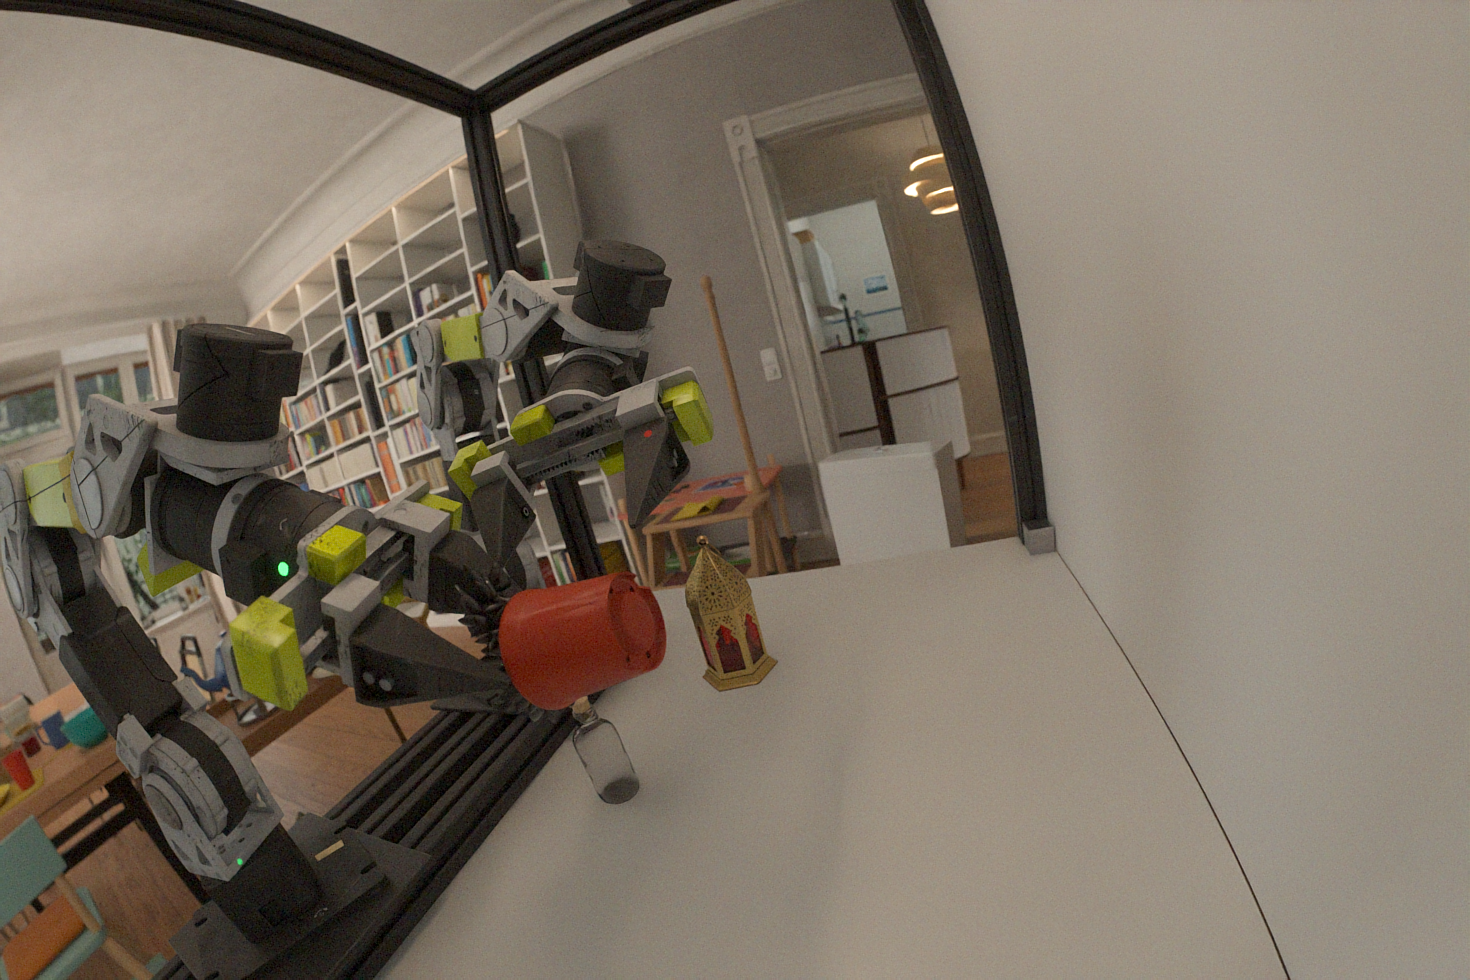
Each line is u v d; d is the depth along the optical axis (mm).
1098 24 212
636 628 217
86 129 1040
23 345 1708
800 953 267
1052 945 222
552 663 207
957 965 231
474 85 2636
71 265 1760
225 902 212
